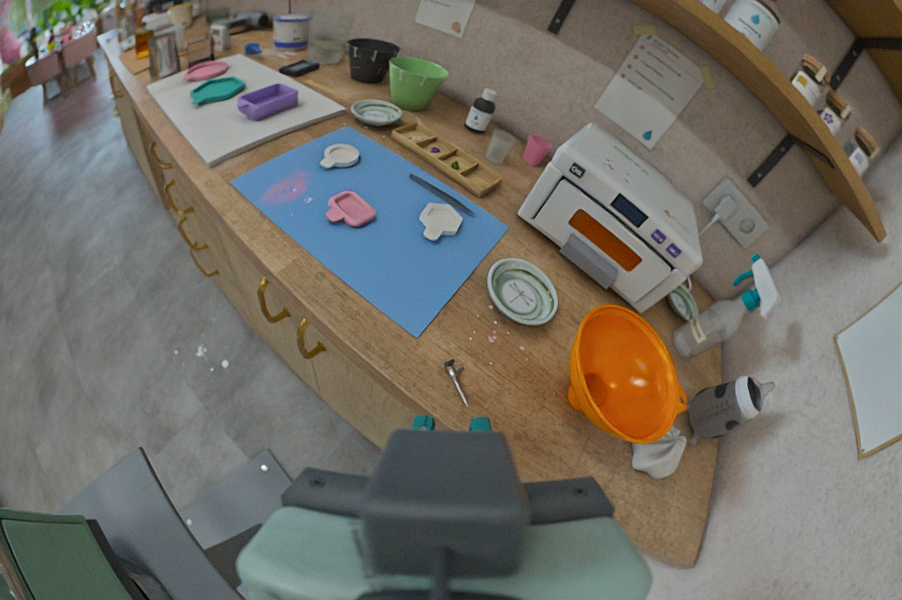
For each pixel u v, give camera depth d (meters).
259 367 1.024
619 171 0.392
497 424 0.297
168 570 0.161
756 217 0.454
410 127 0.532
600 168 0.369
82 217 0.926
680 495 0.303
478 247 0.422
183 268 1.090
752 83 0.280
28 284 0.590
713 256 0.573
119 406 0.689
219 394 0.909
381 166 0.455
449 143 0.529
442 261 0.388
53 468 0.370
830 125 0.192
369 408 0.594
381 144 0.493
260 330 0.861
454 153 0.531
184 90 0.418
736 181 0.453
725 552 0.221
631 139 0.547
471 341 0.341
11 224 0.570
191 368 0.908
